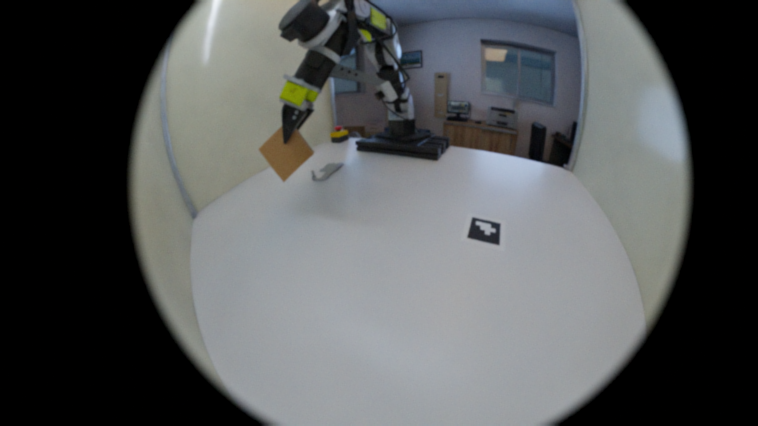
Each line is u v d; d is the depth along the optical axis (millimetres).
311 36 122
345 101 1990
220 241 172
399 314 133
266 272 153
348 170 451
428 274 177
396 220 266
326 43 150
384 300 148
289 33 95
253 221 244
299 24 94
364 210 291
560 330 74
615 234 147
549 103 1672
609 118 185
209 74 156
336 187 367
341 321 120
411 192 341
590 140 297
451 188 350
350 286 161
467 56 1824
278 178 428
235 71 257
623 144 143
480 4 1031
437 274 177
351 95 2051
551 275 142
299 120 176
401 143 507
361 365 80
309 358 73
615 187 178
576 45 854
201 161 236
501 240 213
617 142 166
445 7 1255
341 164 481
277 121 521
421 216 274
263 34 274
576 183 347
